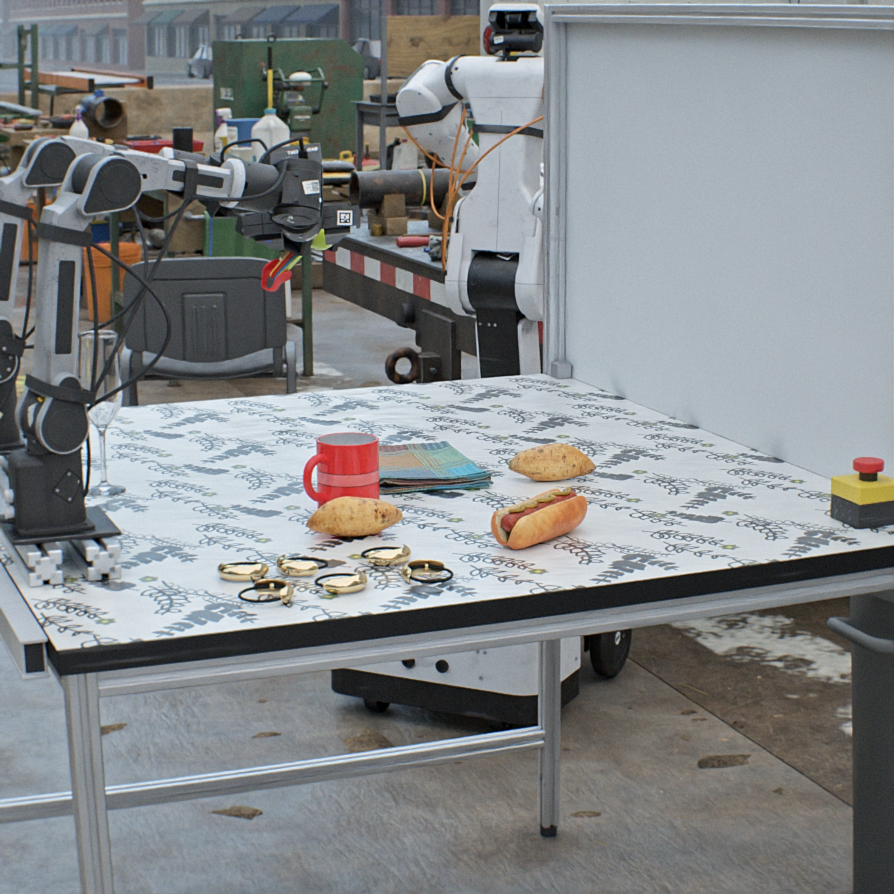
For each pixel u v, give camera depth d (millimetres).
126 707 4233
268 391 7841
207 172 2261
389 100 14158
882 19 2420
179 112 19645
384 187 6229
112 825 3590
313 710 4239
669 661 4574
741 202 2830
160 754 3961
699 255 2958
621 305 3212
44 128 12606
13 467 2198
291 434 2951
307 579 2194
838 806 3700
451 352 5421
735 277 2863
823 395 2667
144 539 2354
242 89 17251
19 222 2608
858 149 2539
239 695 4327
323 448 2459
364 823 3632
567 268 3391
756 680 4436
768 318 2786
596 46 3220
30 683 4370
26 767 3863
